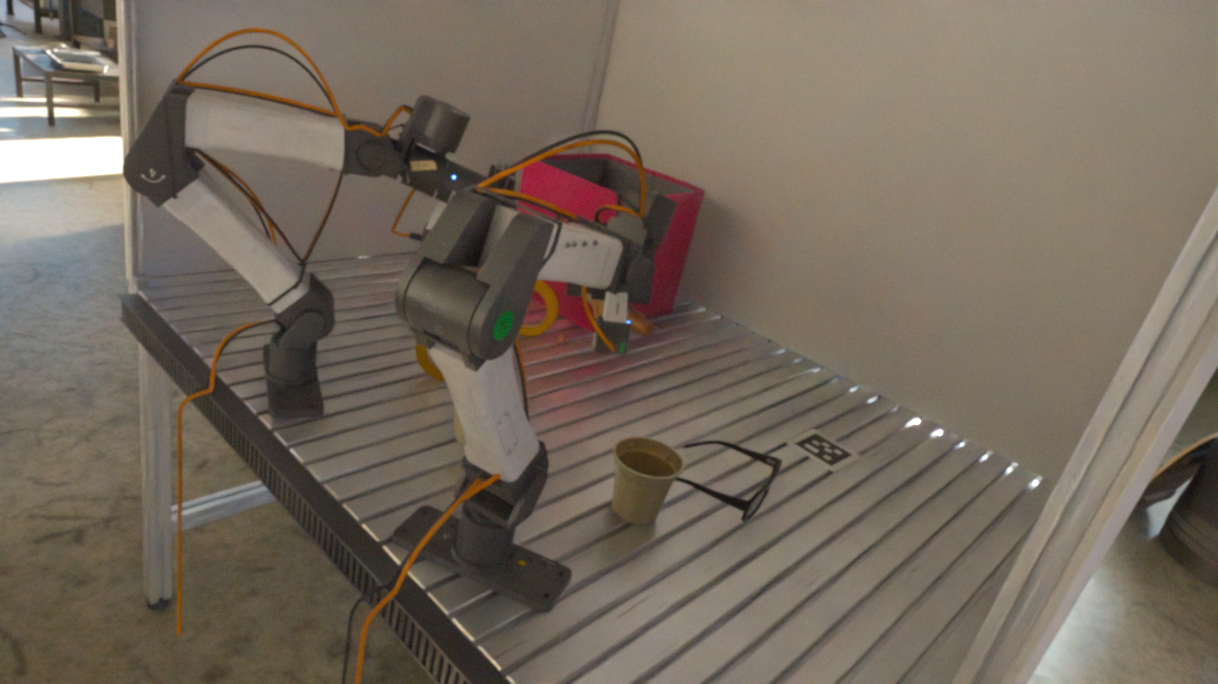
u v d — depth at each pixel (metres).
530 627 0.810
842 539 1.072
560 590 0.853
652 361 1.480
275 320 1.107
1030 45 1.284
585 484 1.065
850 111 1.504
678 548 0.979
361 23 1.432
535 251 0.643
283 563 1.779
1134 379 0.364
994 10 1.311
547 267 0.714
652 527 1.007
